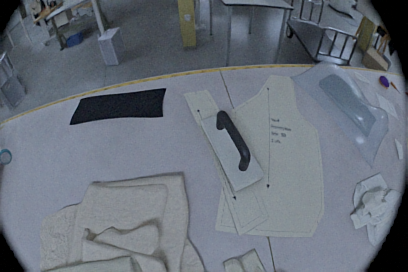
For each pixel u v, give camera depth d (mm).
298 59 2199
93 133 543
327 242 329
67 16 2496
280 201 404
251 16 2331
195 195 430
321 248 324
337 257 299
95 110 588
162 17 3056
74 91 2077
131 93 616
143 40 2588
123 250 324
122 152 502
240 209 402
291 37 2436
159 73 2099
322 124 518
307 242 340
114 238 342
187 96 598
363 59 2198
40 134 558
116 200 411
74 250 328
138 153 498
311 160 454
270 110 554
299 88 607
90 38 2928
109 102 603
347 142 475
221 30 2627
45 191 434
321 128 510
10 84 1904
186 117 556
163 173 464
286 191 416
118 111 576
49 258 313
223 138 486
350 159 442
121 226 373
